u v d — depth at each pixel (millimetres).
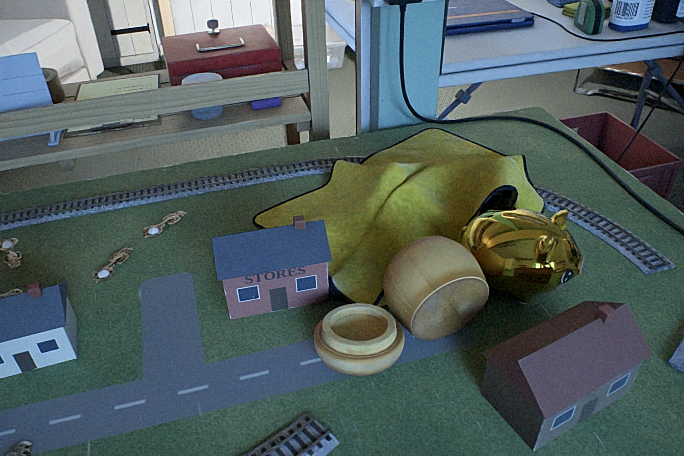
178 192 736
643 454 429
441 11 816
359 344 475
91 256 641
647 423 451
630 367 434
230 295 539
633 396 472
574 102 2609
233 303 546
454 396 479
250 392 487
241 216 696
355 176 701
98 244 658
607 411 462
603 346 434
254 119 955
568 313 476
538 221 537
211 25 1074
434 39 839
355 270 596
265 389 490
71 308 548
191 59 974
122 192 736
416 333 503
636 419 454
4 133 844
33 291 491
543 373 412
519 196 628
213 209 710
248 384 494
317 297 567
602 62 1124
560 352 422
